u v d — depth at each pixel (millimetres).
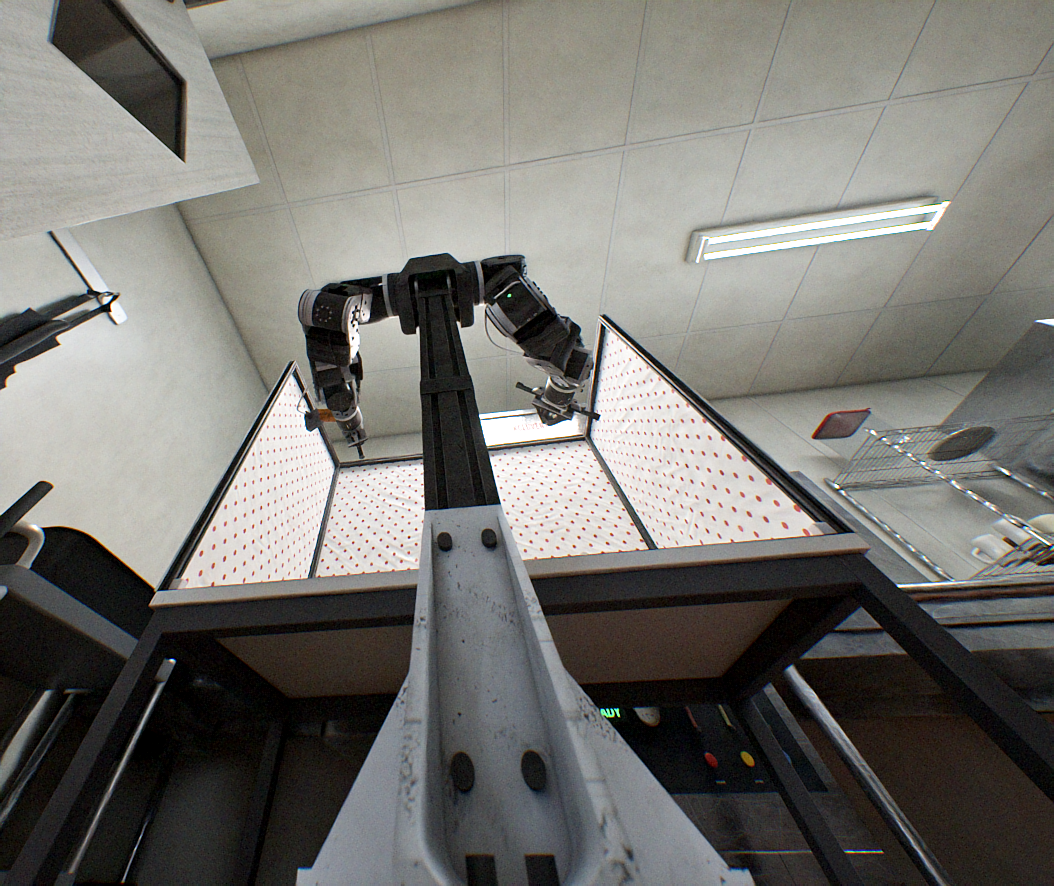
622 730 825
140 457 1427
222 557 744
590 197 1801
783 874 645
